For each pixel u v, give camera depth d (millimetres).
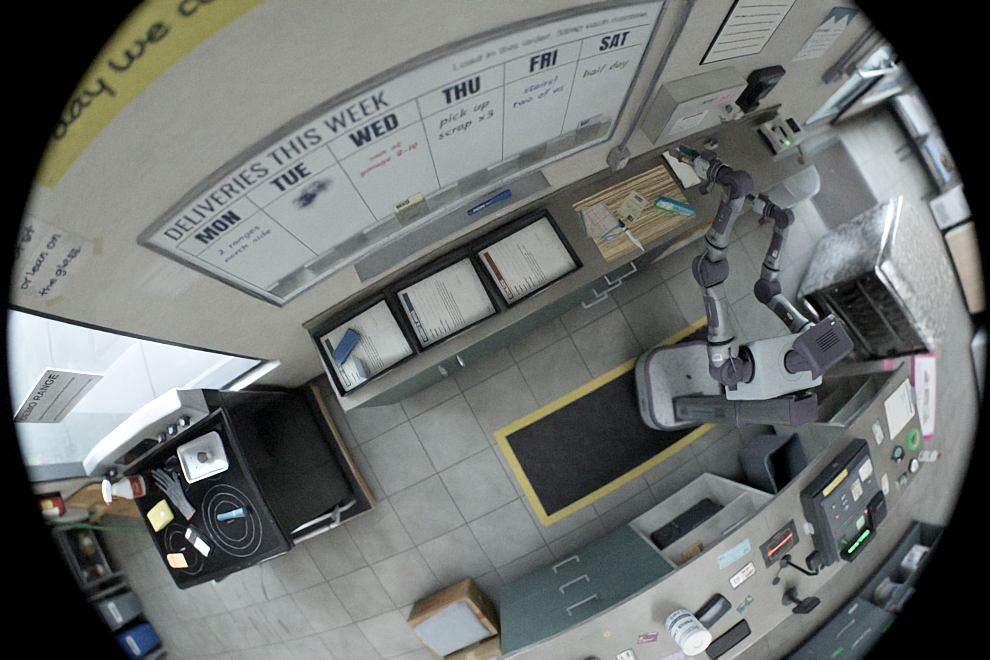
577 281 1600
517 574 2313
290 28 431
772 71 1180
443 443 2411
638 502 2365
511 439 2409
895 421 1497
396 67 621
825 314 2349
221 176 604
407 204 1099
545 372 2458
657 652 1393
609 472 2384
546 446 2405
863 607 1923
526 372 2459
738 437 2406
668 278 2525
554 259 1601
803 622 2205
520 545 2337
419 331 1568
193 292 889
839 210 2603
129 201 506
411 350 1556
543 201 1580
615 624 1417
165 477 1361
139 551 2269
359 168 841
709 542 1741
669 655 1389
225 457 1356
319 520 2016
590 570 1893
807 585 1411
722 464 2386
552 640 1410
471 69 708
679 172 1636
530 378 2455
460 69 694
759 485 2210
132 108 363
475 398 2441
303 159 711
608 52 818
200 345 1159
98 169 397
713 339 1286
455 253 1613
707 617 1370
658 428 2213
